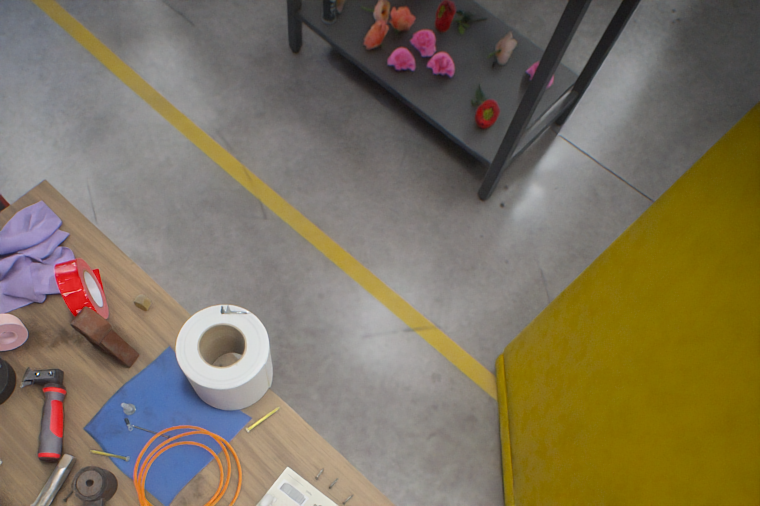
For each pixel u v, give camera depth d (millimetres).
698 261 866
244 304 1837
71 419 789
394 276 1877
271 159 2001
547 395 1383
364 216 1941
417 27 1957
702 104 2095
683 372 887
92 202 1936
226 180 1972
